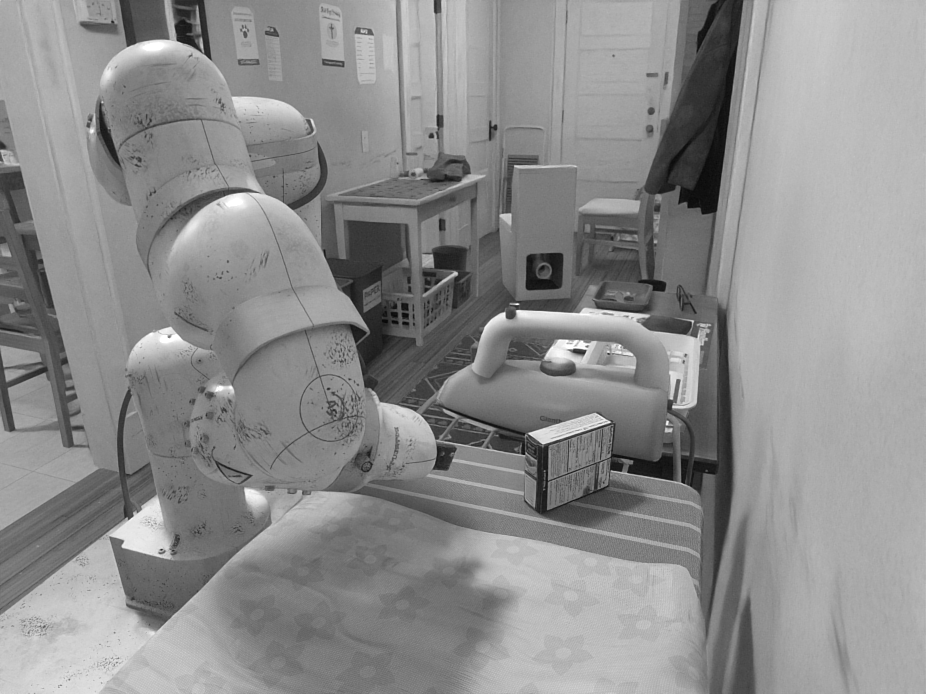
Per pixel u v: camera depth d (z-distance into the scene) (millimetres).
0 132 3586
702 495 1659
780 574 491
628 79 5380
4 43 1783
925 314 258
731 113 2344
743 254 1282
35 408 2748
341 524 578
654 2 5108
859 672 280
